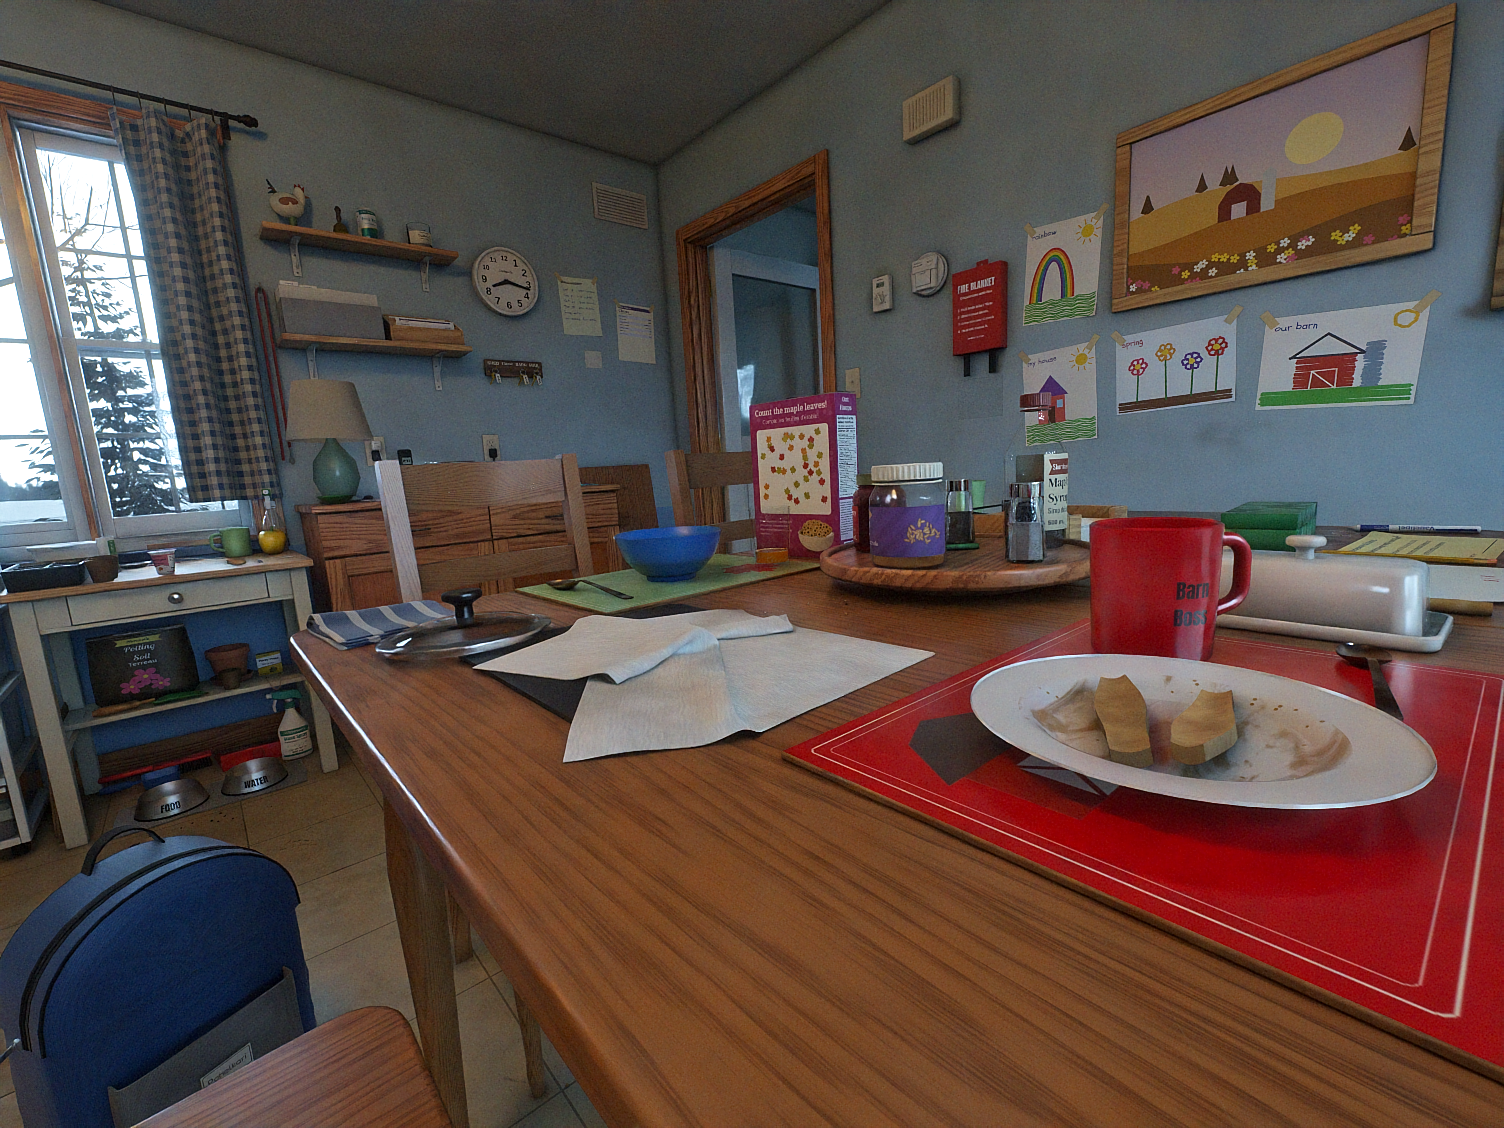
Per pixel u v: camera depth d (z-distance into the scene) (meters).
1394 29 1.345
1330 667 0.431
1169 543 0.433
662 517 3.499
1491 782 0.283
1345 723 0.310
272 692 2.194
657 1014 0.193
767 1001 0.196
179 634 2.089
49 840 1.789
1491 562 0.722
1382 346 1.440
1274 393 1.592
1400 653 0.462
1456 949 0.194
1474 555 0.781
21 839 1.693
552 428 3.058
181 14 2.072
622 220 3.200
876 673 0.482
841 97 2.409
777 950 0.216
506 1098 0.965
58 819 1.760
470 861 0.277
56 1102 0.769
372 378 2.561
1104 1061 0.170
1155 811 0.276
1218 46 1.577
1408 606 0.470
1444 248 1.352
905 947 0.214
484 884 0.260
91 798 2.029
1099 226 1.828
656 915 0.236
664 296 3.397
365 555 2.239
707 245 3.264
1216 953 0.202
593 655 0.558
